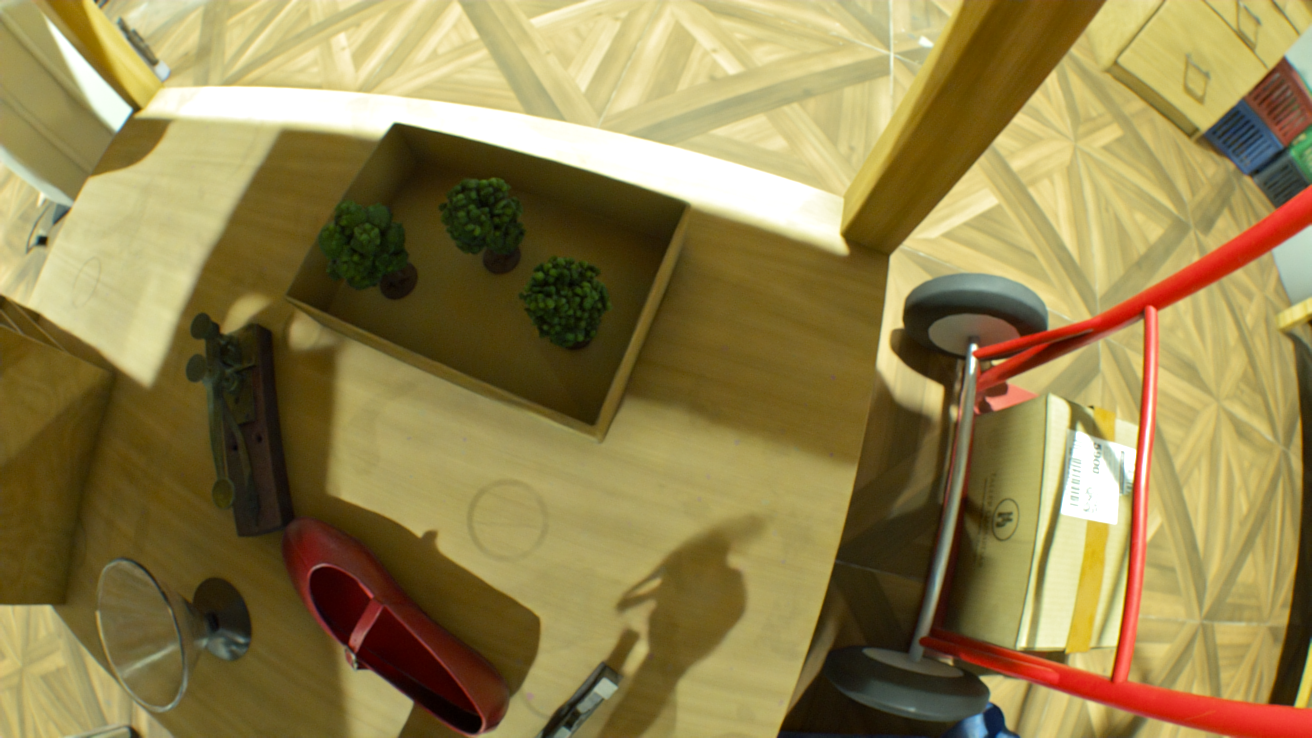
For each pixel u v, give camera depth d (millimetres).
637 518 404
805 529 400
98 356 444
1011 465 522
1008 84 243
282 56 866
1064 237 732
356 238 359
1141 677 503
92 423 407
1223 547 552
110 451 411
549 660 371
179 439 417
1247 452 604
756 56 826
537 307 347
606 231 470
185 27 959
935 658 552
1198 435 622
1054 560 427
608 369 434
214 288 465
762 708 358
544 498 408
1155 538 574
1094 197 764
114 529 386
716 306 454
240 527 373
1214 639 497
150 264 477
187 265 474
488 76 812
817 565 391
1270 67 446
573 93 796
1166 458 613
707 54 825
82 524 384
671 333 447
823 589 386
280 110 536
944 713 362
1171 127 866
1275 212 161
